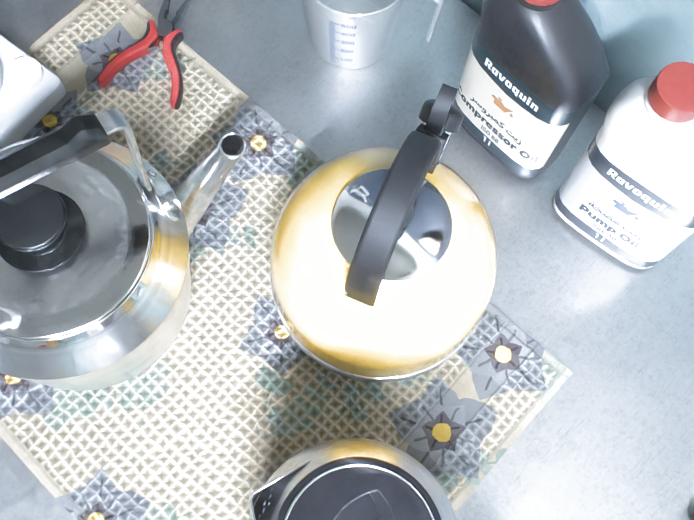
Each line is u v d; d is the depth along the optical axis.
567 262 0.847
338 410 0.794
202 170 0.735
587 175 0.765
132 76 0.889
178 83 0.872
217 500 0.768
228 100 0.884
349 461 0.576
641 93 0.674
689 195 0.692
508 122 0.801
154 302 0.690
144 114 0.877
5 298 0.661
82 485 0.768
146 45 0.883
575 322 0.829
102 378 0.733
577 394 0.809
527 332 0.825
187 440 0.782
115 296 0.665
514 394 0.804
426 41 0.915
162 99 0.882
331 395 0.798
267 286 0.827
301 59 0.904
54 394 0.791
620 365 0.818
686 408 0.808
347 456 0.591
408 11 0.925
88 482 0.769
